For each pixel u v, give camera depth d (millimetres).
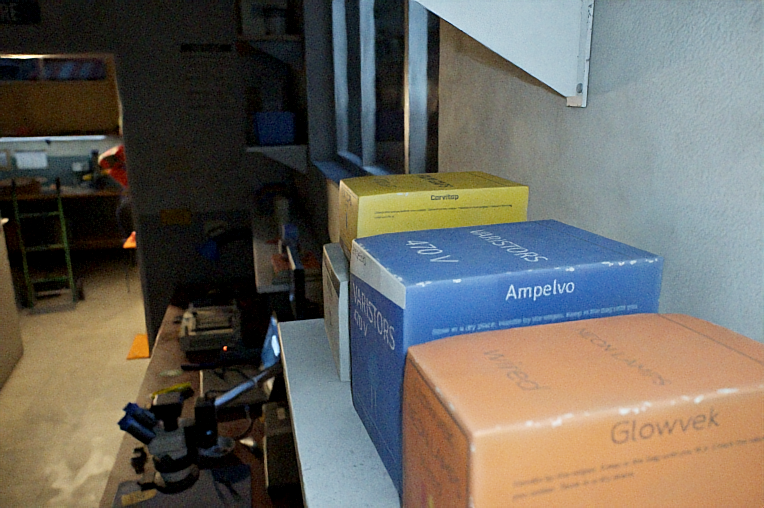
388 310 310
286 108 3050
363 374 375
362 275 356
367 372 364
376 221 424
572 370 237
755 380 227
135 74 3160
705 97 344
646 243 403
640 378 230
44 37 3031
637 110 403
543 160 533
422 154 1366
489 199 437
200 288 3401
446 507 227
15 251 6683
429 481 245
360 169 1921
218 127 3313
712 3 335
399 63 7757
